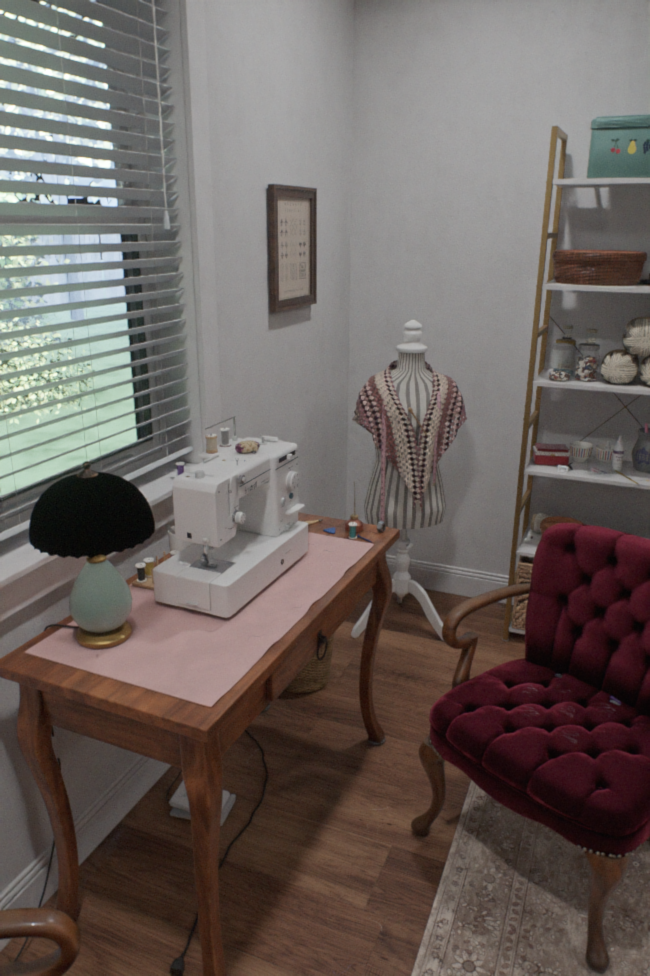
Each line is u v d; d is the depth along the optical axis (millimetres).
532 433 3120
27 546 1760
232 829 2160
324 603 1847
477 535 3428
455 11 2815
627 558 1984
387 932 1850
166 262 2133
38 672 1554
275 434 2817
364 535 2252
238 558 1857
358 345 3366
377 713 2678
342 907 1916
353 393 3446
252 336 2551
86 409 1873
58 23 1660
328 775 2375
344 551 2134
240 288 2435
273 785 2330
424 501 2979
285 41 2486
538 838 2129
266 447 1973
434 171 3017
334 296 3156
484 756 1840
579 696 2025
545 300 2941
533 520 3159
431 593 3553
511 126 2862
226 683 1517
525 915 1891
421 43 2893
